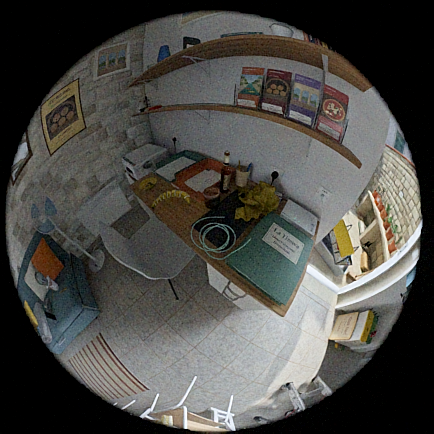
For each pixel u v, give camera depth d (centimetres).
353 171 30.8
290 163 54.5
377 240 89.0
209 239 52.0
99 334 60.4
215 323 87.5
